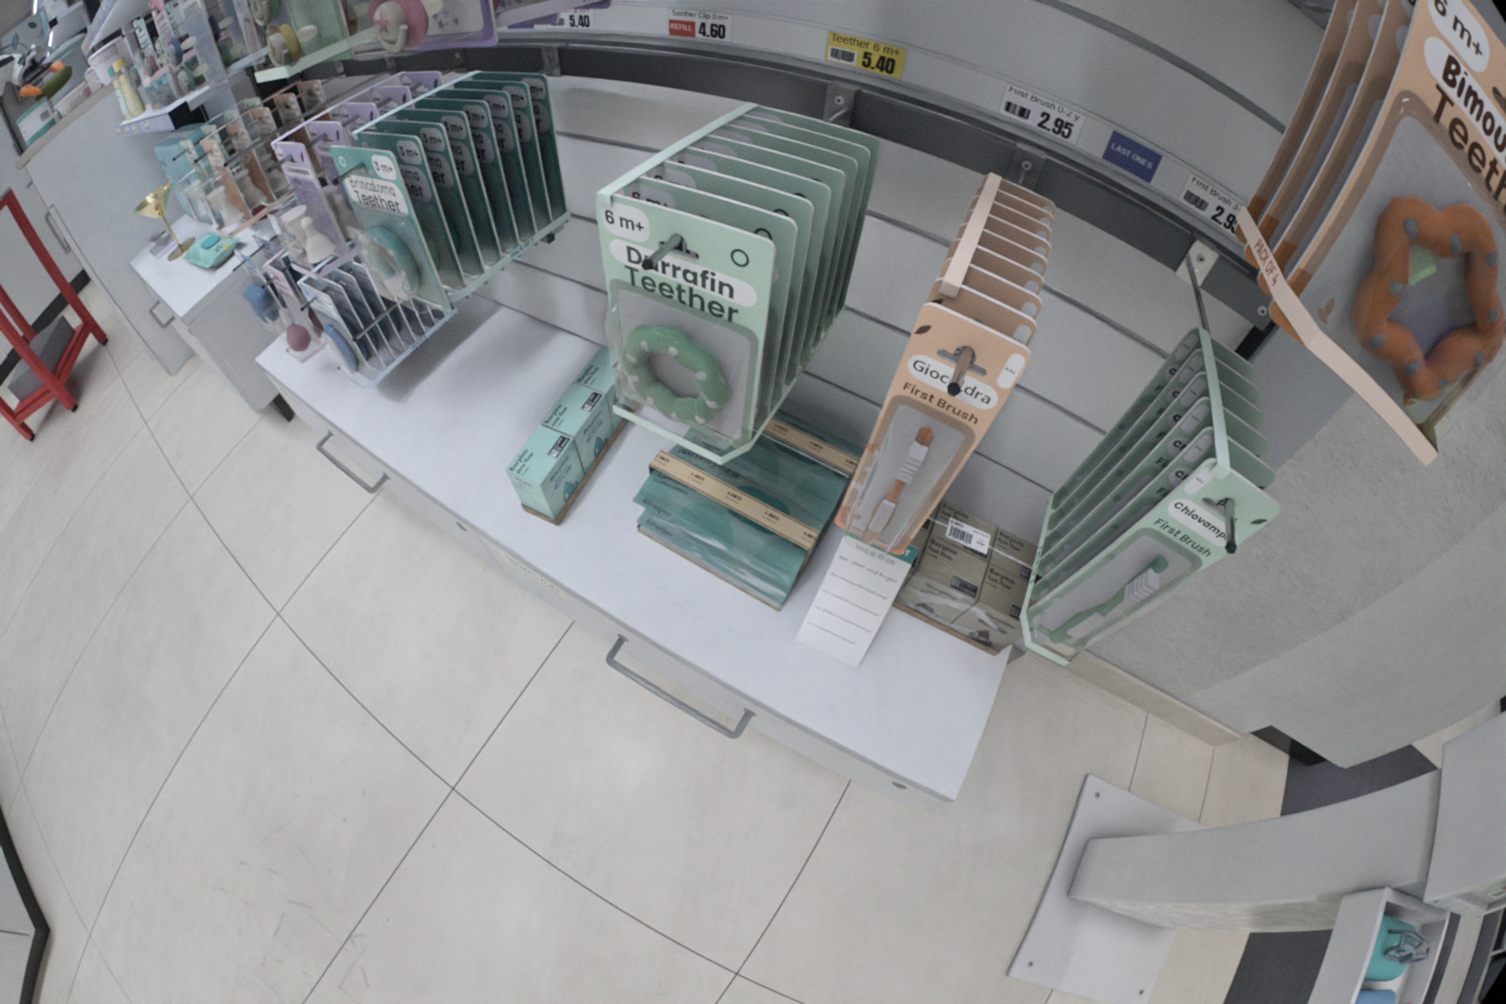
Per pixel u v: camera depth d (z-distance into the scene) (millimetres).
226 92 774
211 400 1154
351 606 875
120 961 405
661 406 342
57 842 496
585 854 686
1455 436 173
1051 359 440
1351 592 357
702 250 249
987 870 655
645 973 592
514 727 782
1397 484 255
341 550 933
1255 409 187
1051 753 746
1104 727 759
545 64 424
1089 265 355
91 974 347
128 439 1092
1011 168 309
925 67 309
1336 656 416
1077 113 272
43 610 789
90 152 647
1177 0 165
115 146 710
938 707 546
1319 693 469
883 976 580
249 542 934
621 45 416
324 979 525
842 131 306
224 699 759
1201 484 180
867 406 623
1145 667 701
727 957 607
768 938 622
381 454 718
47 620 777
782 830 708
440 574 914
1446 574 225
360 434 737
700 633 594
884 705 549
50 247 1359
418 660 831
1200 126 220
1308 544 379
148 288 949
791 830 708
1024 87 280
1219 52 172
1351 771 595
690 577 628
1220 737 679
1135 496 253
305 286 589
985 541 548
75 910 423
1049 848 662
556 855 683
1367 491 290
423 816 698
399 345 726
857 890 655
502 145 403
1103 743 745
